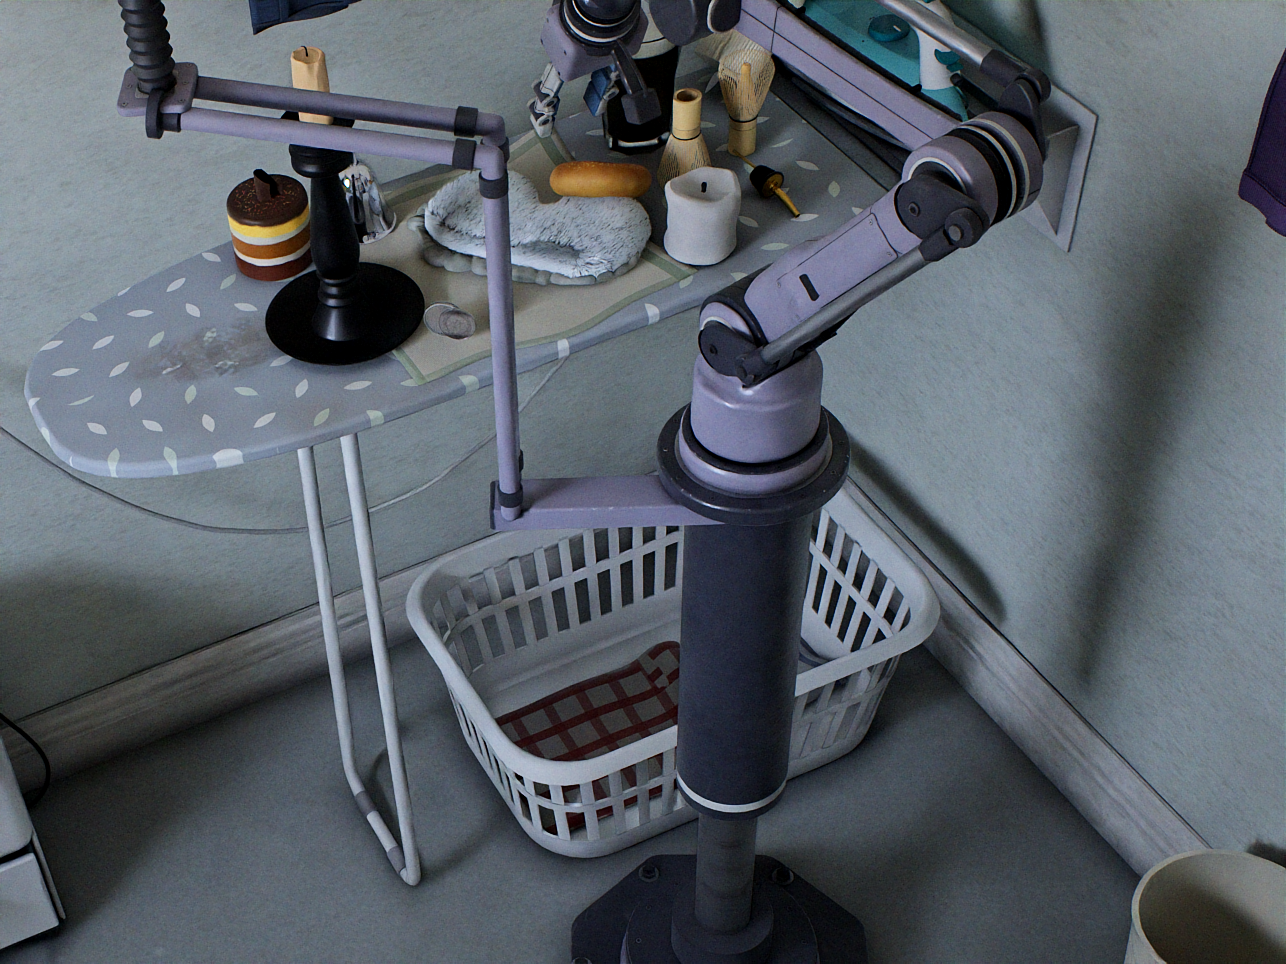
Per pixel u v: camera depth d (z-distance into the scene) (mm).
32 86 2125
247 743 2842
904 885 2544
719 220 1976
